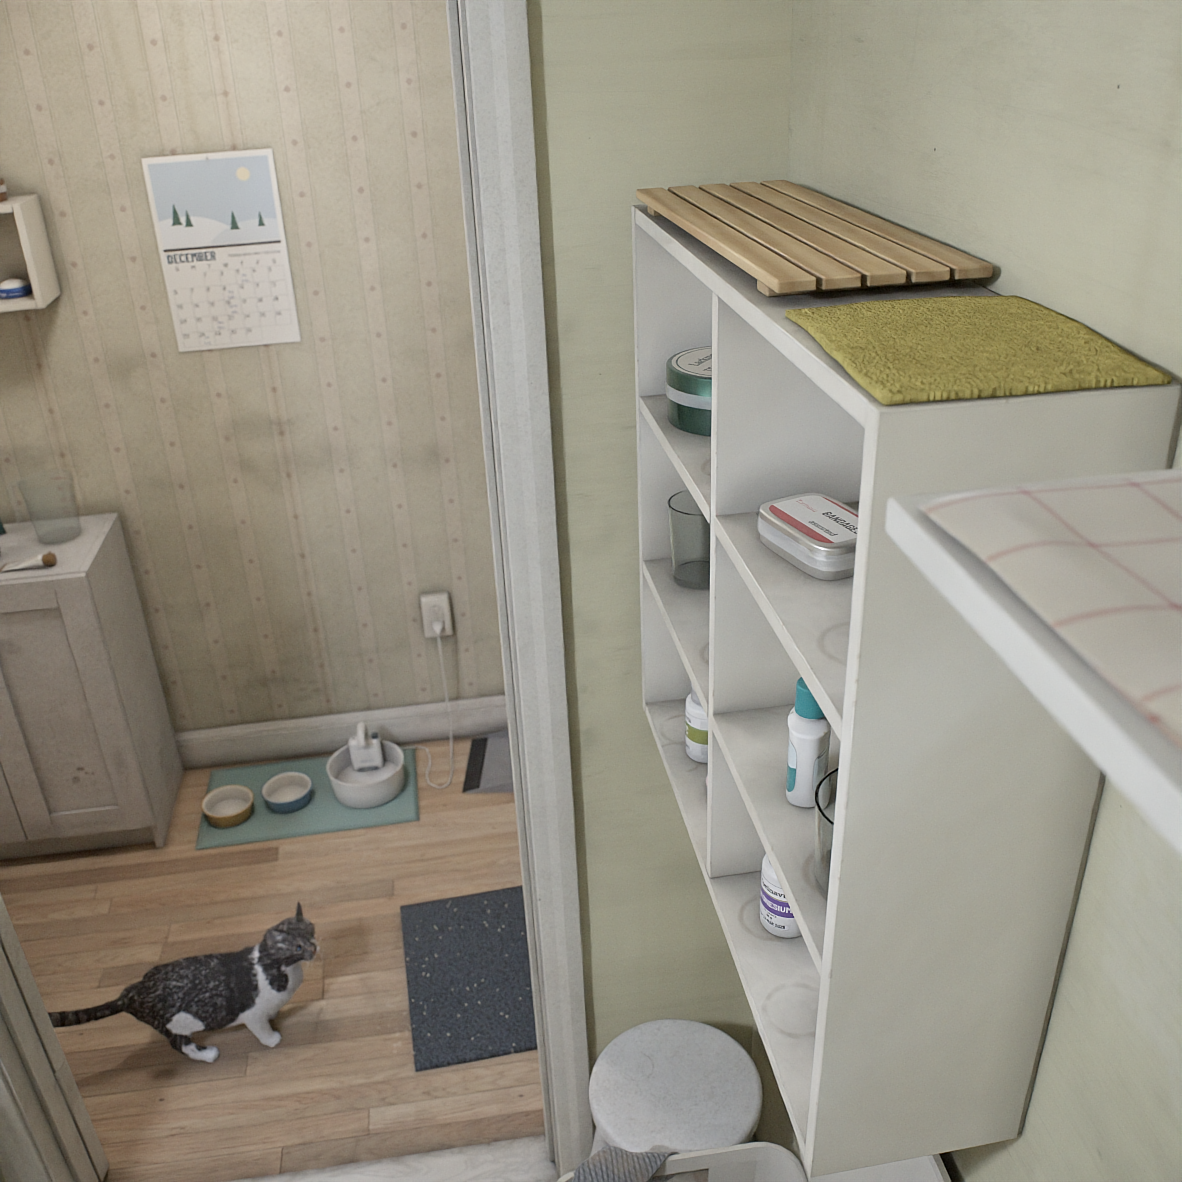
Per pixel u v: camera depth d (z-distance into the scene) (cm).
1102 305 67.1
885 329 69.8
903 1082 82.9
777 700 106.0
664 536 133.6
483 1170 197.6
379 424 273.8
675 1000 177.3
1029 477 60.7
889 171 95.3
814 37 108.8
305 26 231.9
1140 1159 71.9
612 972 172.3
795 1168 136.9
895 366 62.6
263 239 249.8
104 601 254.0
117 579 265.8
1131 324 64.4
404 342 265.6
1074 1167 80.8
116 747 262.5
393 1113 209.3
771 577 85.6
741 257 83.0
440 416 275.2
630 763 154.6
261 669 299.2
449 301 262.9
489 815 286.5
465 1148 202.0
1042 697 38.1
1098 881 74.3
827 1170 86.5
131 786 268.0
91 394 259.5
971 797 70.7
